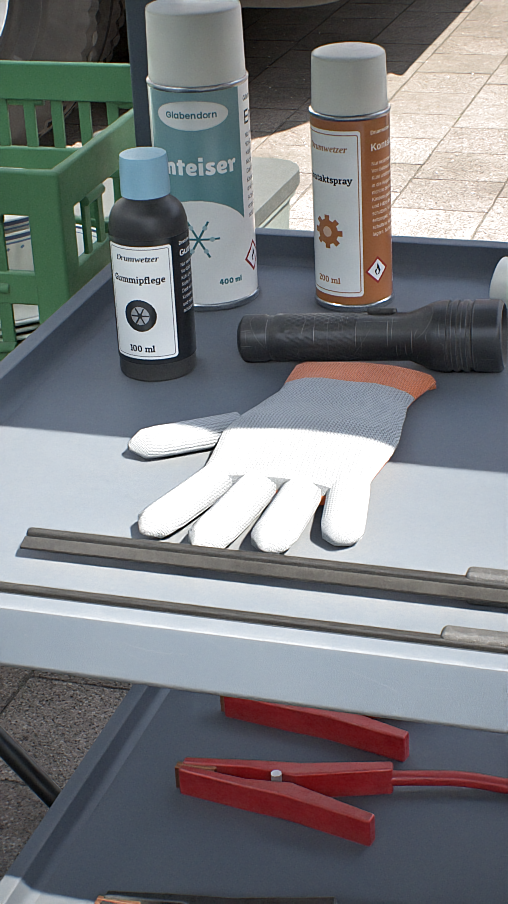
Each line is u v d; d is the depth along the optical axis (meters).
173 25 1.148
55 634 0.835
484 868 1.199
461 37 4.087
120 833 1.251
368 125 1.160
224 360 1.147
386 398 1.044
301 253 1.297
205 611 0.839
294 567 0.878
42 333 1.143
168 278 1.094
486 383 1.095
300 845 1.230
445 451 1.013
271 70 3.893
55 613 0.830
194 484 0.953
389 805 1.265
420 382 1.072
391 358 1.112
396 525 0.937
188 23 1.146
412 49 4.007
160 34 1.156
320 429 0.994
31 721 1.686
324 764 1.275
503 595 0.846
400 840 1.229
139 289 1.095
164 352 1.112
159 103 1.176
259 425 1.008
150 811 1.272
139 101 1.267
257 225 1.686
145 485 0.992
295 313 1.215
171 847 1.234
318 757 1.321
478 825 1.240
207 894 1.188
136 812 1.271
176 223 1.086
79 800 1.265
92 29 3.118
